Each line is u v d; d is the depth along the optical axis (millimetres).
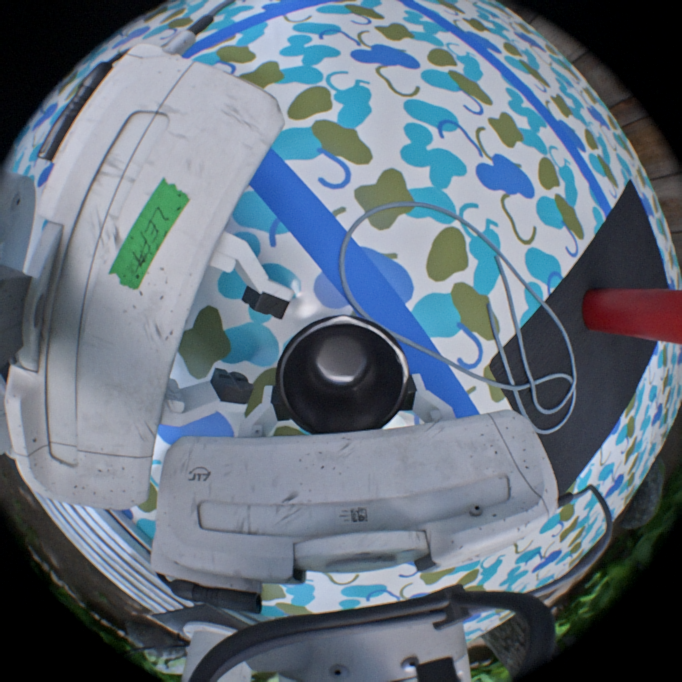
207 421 245
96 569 1064
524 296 263
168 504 104
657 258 290
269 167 226
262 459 129
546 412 274
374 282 246
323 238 238
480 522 90
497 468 116
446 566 98
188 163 73
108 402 84
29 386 56
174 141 66
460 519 98
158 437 242
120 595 1107
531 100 238
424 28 213
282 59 208
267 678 1384
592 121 251
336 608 289
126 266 74
